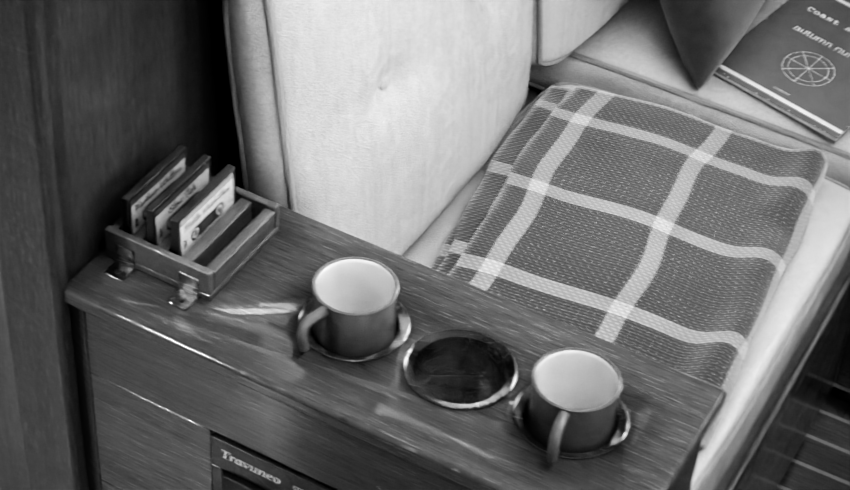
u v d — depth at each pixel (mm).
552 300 2070
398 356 1733
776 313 2108
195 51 1861
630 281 2096
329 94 1865
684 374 1733
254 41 1795
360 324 1710
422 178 2074
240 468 1809
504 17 2163
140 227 1804
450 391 1765
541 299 2071
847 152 2384
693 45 2408
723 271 2120
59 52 1639
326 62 1844
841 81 2451
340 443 1712
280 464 1780
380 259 1834
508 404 1693
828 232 2232
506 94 2234
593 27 2450
